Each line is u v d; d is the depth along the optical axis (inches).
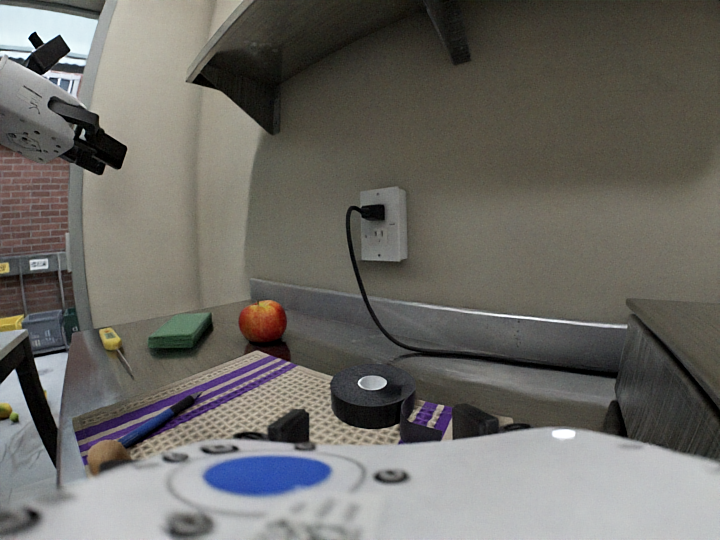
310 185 23.63
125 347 14.60
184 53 36.52
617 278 10.47
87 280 29.34
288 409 9.79
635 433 5.03
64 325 73.04
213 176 36.79
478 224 15.12
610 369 9.74
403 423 7.81
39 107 5.08
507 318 13.68
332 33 17.79
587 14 8.88
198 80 20.97
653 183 8.80
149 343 14.95
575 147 11.15
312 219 23.81
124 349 14.27
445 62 14.88
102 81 27.18
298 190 24.69
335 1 14.22
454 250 16.22
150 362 13.01
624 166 9.66
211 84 22.08
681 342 3.72
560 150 11.68
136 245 35.16
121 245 33.30
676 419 3.21
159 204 37.65
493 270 14.80
